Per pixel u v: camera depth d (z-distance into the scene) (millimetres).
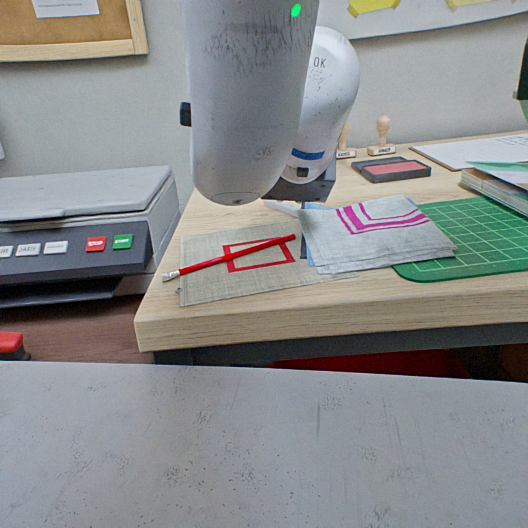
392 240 497
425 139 1063
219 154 282
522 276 432
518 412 344
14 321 763
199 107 261
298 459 320
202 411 371
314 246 509
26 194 827
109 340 681
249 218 663
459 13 949
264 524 279
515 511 278
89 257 704
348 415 353
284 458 321
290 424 349
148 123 1037
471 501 283
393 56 992
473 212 590
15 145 1054
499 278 432
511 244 491
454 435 328
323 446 328
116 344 669
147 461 331
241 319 424
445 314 426
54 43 960
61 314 769
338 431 339
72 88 1007
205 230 632
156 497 303
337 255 488
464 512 277
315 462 316
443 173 784
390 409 355
